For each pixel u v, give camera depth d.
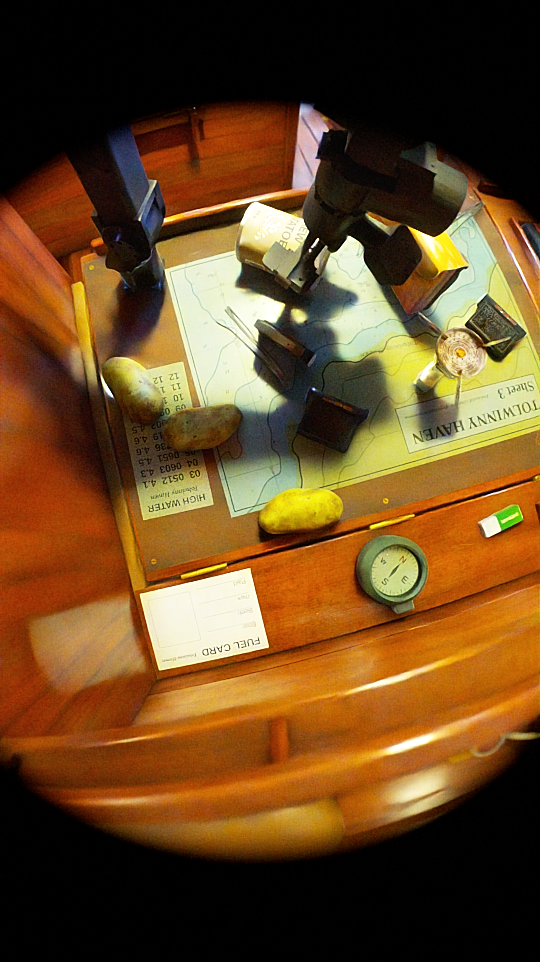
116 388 0.416
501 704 0.116
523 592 0.394
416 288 0.409
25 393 0.308
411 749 0.113
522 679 0.158
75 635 0.291
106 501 0.435
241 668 0.419
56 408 0.363
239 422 0.420
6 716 0.185
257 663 0.422
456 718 0.117
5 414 0.272
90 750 0.158
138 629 0.425
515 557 0.437
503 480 0.444
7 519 0.246
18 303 0.322
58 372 0.385
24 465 0.284
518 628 0.164
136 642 0.408
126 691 0.347
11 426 0.277
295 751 0.157
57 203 1.110
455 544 0.440
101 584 0.365
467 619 0.379
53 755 0.158
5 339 0.290
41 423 0.326
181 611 0.436
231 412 0.411
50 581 0.279
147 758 0.158
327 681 0.339
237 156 1.135
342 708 0.158
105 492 0.439
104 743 0.159
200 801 0.112
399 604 0.403
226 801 0.112
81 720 0.258
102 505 0.421
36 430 0.315
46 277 0.396
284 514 0.398
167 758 0.157
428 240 0.352
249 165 1.189
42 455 0.316
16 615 0.227
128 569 0.443
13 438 0.276
